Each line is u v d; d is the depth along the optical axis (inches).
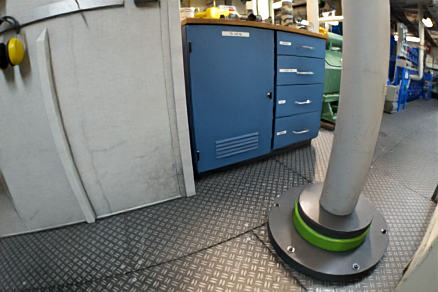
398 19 120.43
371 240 22.99
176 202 38.30
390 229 25.70
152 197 36.62
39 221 27.31
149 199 36.48
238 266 24.71
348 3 15.91
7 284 15.70
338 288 19.07
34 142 23.73
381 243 21.95
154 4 25.16
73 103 25.15
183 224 32.76
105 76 26.11
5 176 22.23
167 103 31.96
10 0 14.40
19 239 24.71
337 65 71.76
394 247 22.17
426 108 119.49
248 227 31.58
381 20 14.27
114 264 24.32
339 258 21.65
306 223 25.74
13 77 19.11
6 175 22.30
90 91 25.82
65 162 25.54
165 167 35.73
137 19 25.04
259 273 23.36
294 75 45.04
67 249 25.42
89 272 22.29
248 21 34.95
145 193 35.68
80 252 25.38
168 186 37.35
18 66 19.02
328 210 25.58
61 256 23.86
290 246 24.50
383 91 17.54
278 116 47.09
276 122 47.45
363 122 19.25
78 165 28.40
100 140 28.94
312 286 20.27
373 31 15.08
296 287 20.60
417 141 58.01
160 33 27.34
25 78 20.20
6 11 14.77
